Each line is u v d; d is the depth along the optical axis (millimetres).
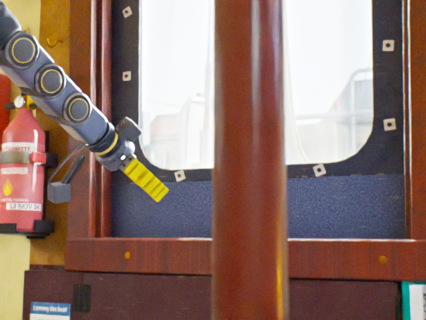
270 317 386
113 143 1144
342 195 1370
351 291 1284
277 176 402
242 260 391
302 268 1325
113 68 1665
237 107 406
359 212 1350
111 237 1556
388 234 1320
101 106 1621
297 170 1420
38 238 1642
